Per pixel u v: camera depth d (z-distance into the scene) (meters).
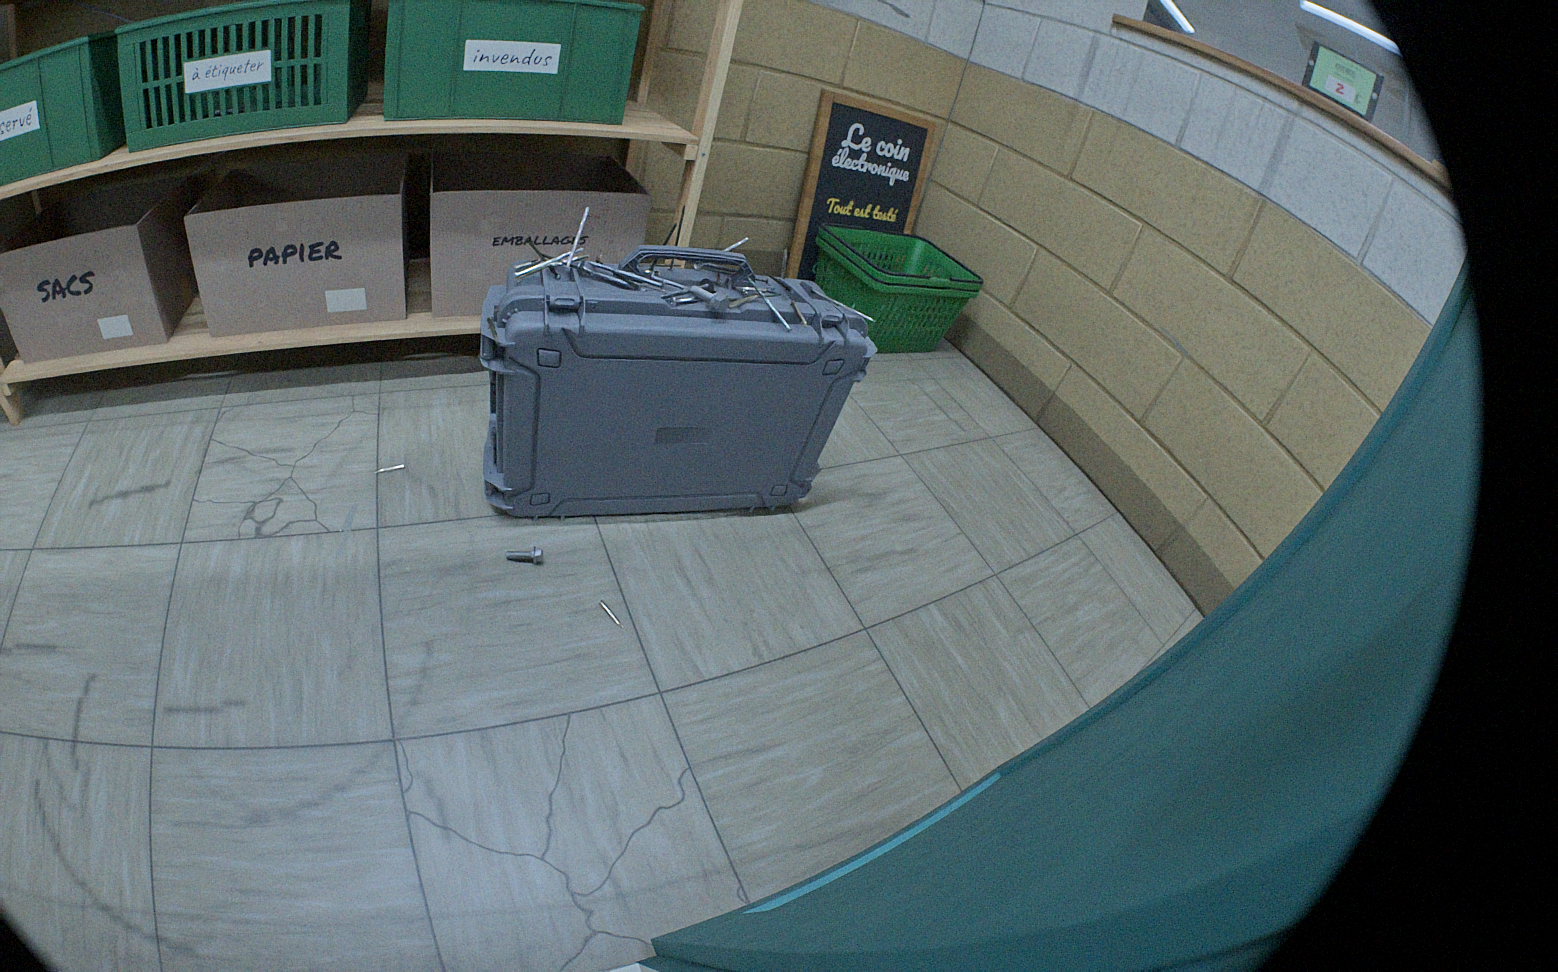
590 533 0.857
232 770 0.455
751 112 1.310
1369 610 0.065
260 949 0.306
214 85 0.606
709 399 0.748
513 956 0.384
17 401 0.704
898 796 0.580
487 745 0.574
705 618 0.771
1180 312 0.923
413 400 1.018
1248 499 0.778
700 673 0.701
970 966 0.079
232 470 0.795
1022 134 1.250
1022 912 0.080
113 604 0.548
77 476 0.679
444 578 0.744
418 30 0.689
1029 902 0.084
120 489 0.694
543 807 0.528
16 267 0.583
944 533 0.976
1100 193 1.070
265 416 0.907
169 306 0.834
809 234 1.530
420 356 1.126
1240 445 0.799
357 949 0.346
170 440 0.805
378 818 0.472
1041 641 0.796
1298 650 0.098
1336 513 0.176
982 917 0.093
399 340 1.158
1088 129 1.057
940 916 0.114
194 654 0.546
